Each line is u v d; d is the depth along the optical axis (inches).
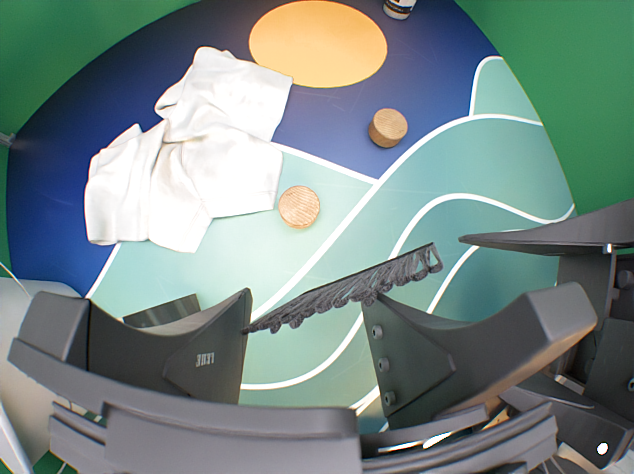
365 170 14.53
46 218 12.36
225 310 3.83
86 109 13.22
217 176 13.10
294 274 13.78
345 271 14.02
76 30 9.31
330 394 13.43
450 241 14.68
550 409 2.64
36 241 12.10
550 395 2.83
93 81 13.39
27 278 11.72
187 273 13.28
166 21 14.28
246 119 14.04
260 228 13.81
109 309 12.58
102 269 12.73
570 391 2.94
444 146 15.14
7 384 3.17
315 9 15.31
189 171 12.80
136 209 12.92
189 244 13.29
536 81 14.70
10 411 2.60
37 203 12.29
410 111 15.12
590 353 3.36
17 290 6.56
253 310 13.46
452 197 14.91
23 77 8.20
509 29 13.88
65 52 10.31
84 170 12.98
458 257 14.66
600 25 5.36
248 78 13.18
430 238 14.58
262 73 13.69
